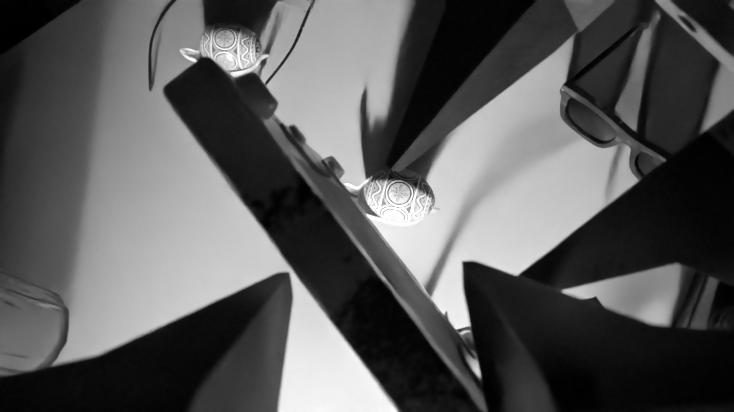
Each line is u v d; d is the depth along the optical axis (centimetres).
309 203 9.1
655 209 10.7
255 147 9.2
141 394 5.4
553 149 48.2
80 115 51.0
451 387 8.6
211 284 43.8
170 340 7.0
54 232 46.0
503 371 7.1
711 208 10.1
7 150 49.6
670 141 48.2
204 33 49.0
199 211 46.5
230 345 6.7
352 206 16.3
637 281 43.0
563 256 12.1
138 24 55.5
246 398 7.1
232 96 9.3
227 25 48.7
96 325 42.6
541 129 49.0
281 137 10.5
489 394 8.4
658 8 54.6
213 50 48.5
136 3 56.7
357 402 39.8
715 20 11.2
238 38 48.4
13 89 52.4
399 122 49.7
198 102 9.4
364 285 8.9
